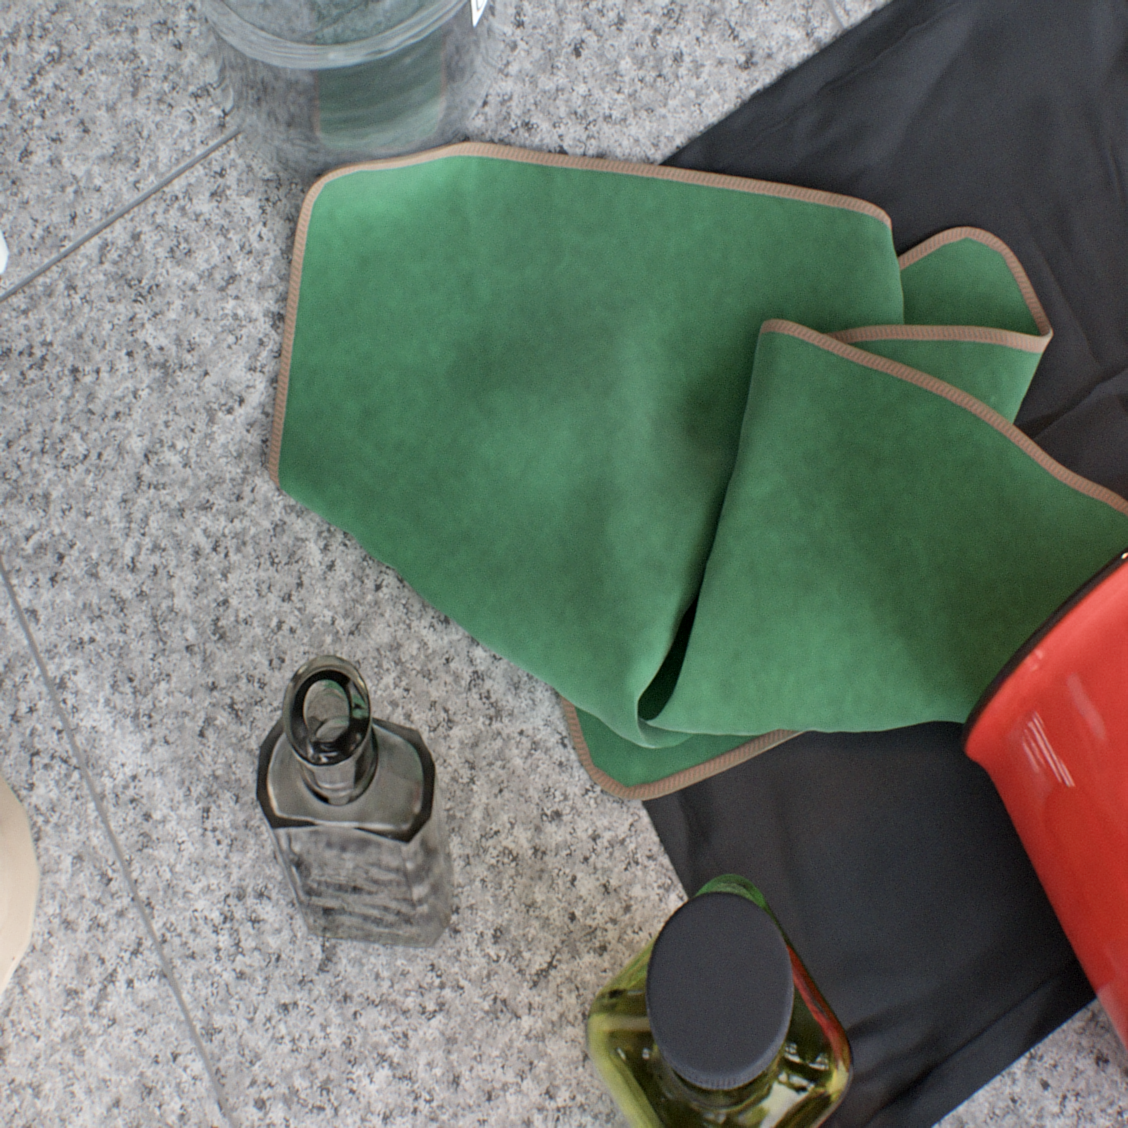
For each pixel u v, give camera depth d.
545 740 0.865
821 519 0.858
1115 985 0.785
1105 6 0.921
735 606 0.850
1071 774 0.783
